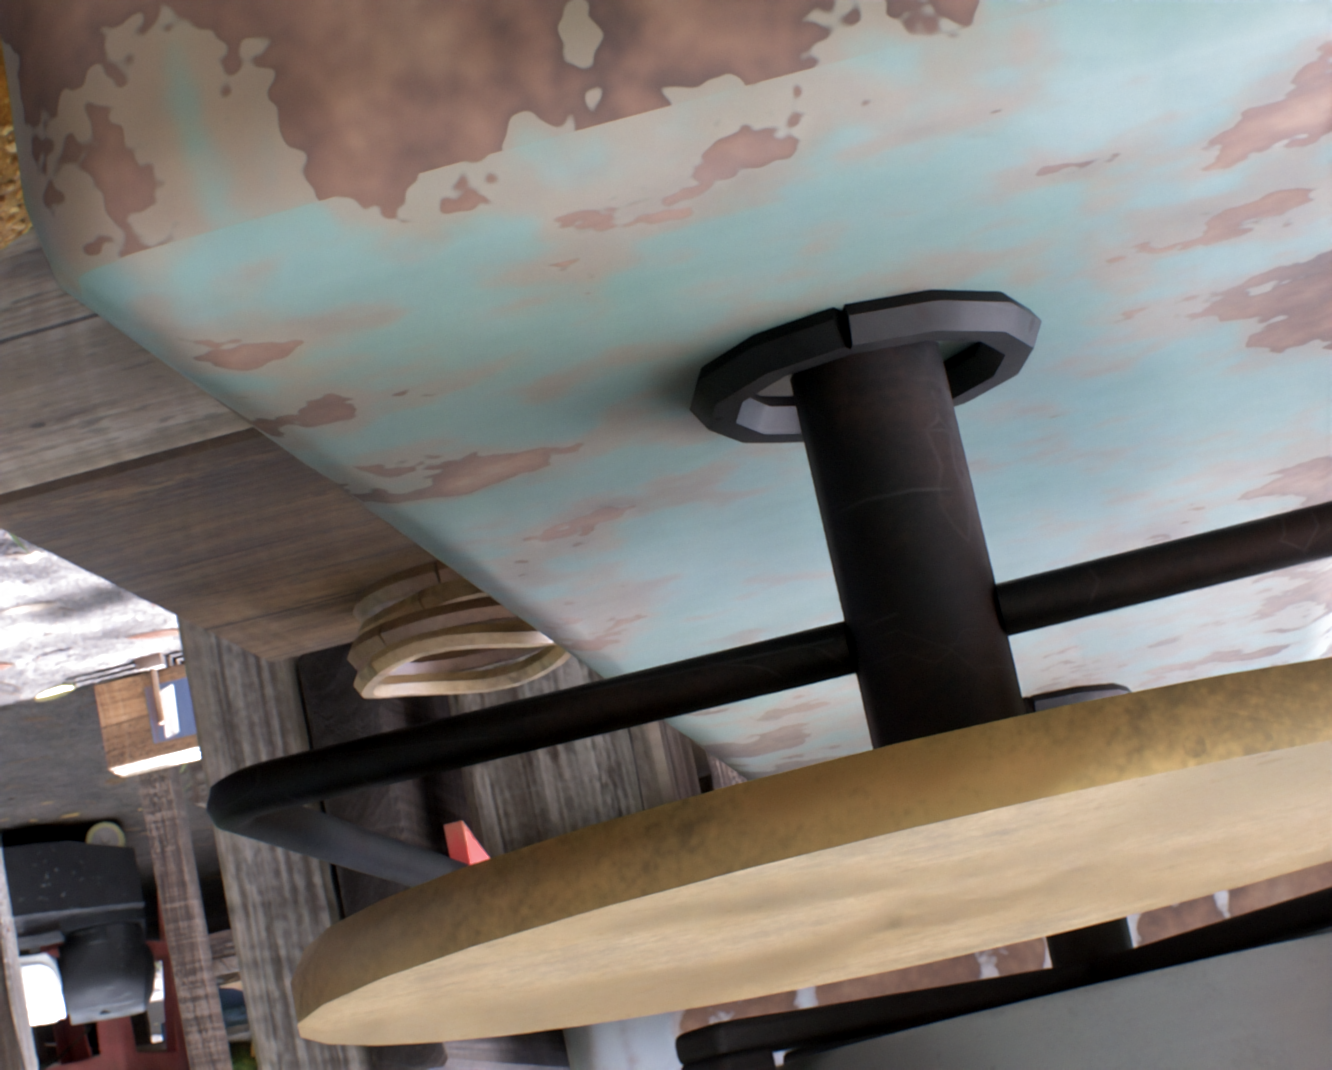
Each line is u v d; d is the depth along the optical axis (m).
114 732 4.295
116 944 5.478
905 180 0.260
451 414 0.300
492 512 0.341
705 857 0.233
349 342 0.271
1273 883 0.773
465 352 0.281
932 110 0.245
